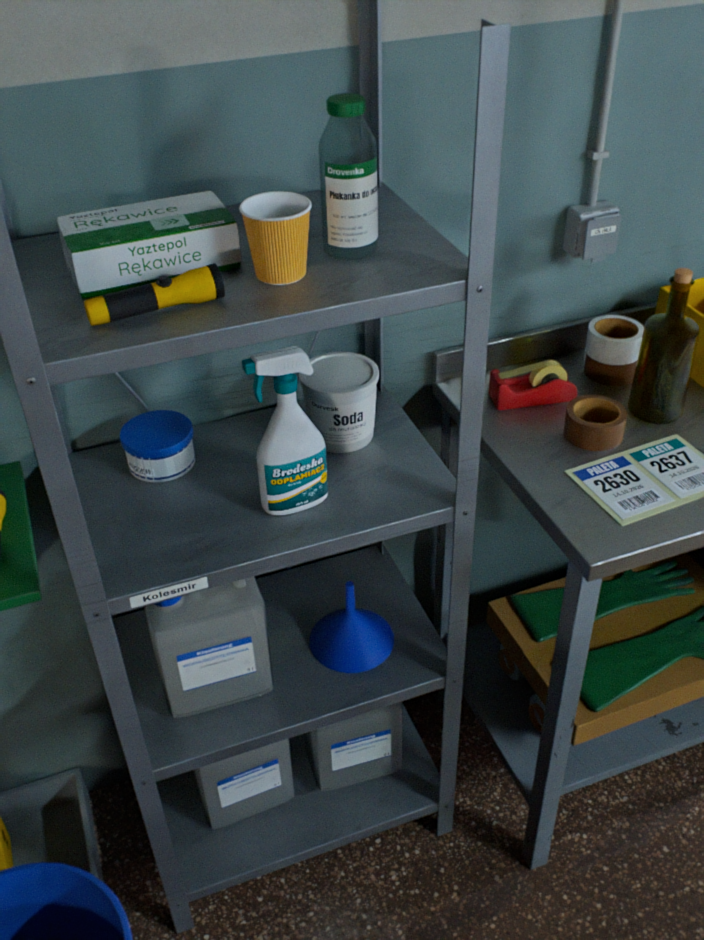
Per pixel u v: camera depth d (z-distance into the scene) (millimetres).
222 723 1596
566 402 1673
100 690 1918
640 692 1839
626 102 1567
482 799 2048
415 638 1738
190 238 1177
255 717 1604
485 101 1050
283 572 1887
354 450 1536
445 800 1906
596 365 1704
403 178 1499
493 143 1084
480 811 2025
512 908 1854
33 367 1038
